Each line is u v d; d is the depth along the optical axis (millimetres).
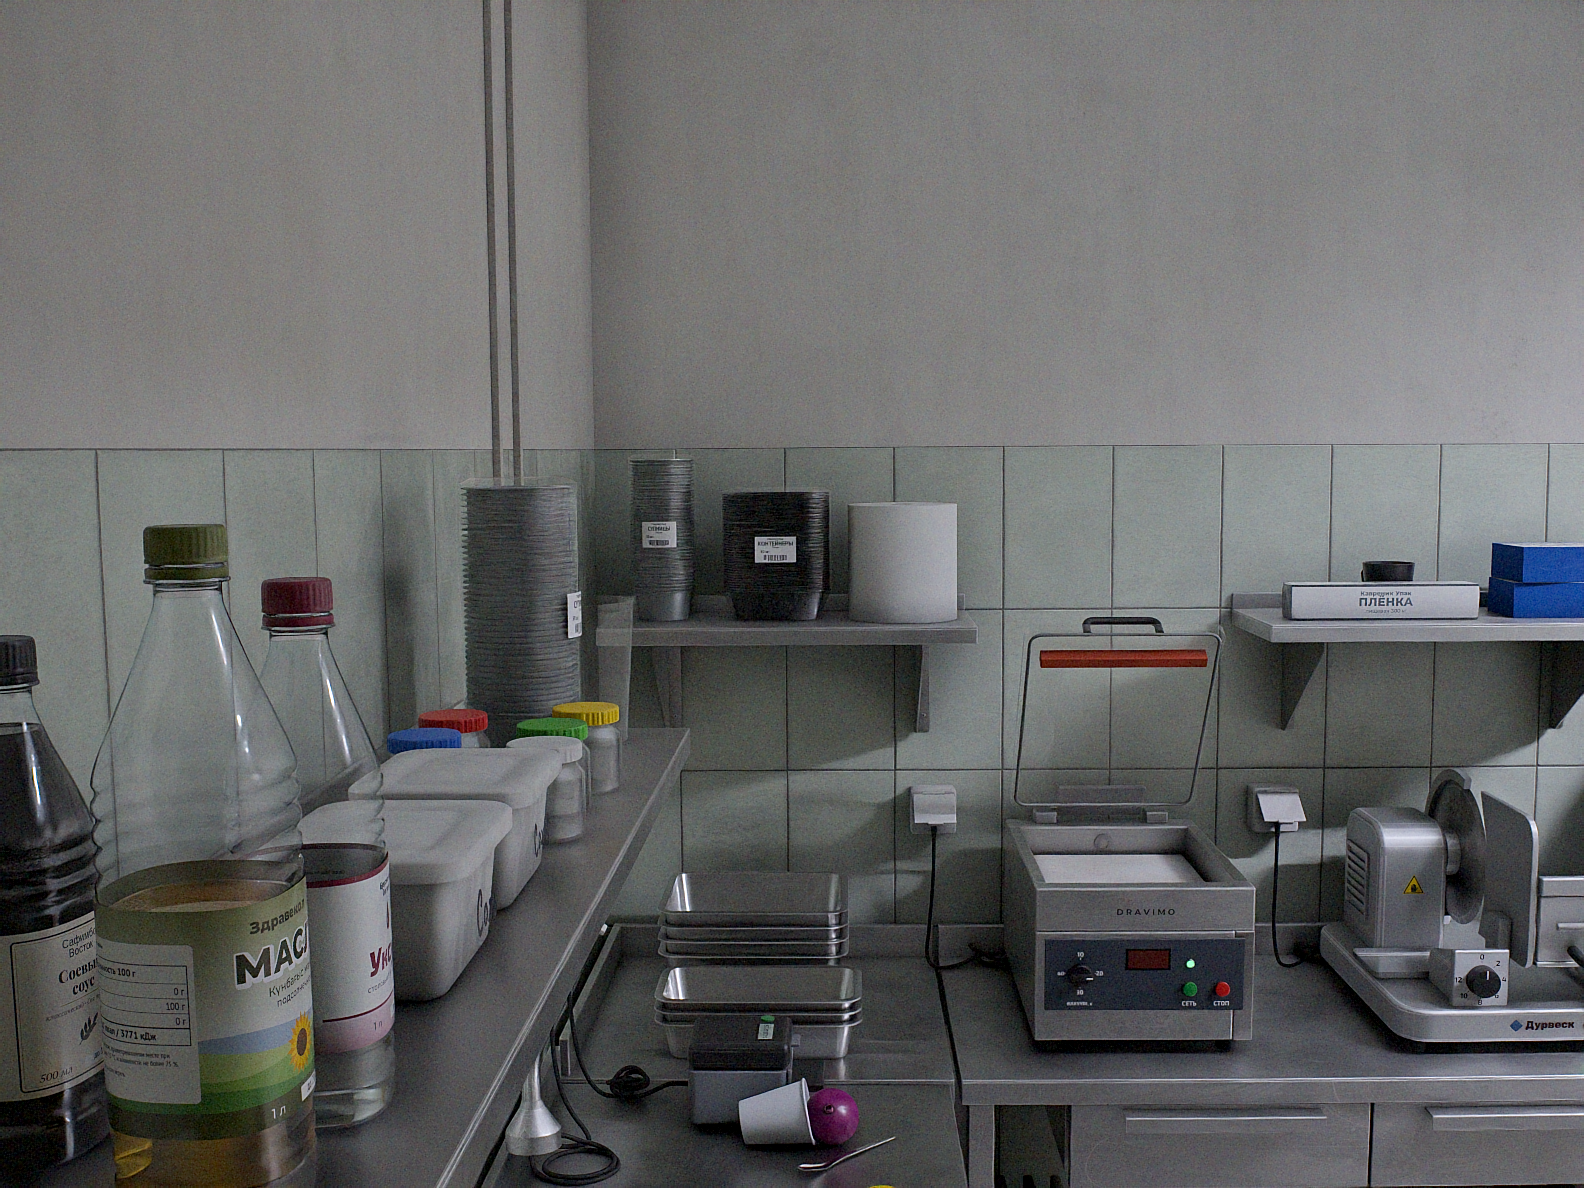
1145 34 2791
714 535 2900
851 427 2874
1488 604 2794
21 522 861
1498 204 2803
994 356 2854
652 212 2845
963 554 2891
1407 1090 2340
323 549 1375
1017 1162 3003
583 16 2778
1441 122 2791
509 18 2118
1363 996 2595
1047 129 2812
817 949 2645
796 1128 2105
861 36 2804
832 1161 2078
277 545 1261
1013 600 2897
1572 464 2844
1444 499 2857
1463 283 2818
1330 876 2931
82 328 932
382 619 1552
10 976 668
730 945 2648
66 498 913
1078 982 2415
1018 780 2787
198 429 1105
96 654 950
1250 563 2878
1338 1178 2367
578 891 1129
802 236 2842
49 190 891
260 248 1224
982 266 2839
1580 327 2820
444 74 1798
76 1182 673
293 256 1299
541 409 2383
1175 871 2682
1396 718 2899
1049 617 2898
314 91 1350
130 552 997
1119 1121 2367
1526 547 2658
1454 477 2853
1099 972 2427
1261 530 2872
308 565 1335
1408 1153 2360
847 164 2827
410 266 1656
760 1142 2124
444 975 898
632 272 2857
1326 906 2937
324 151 1377
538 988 924
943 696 2918
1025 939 2556
